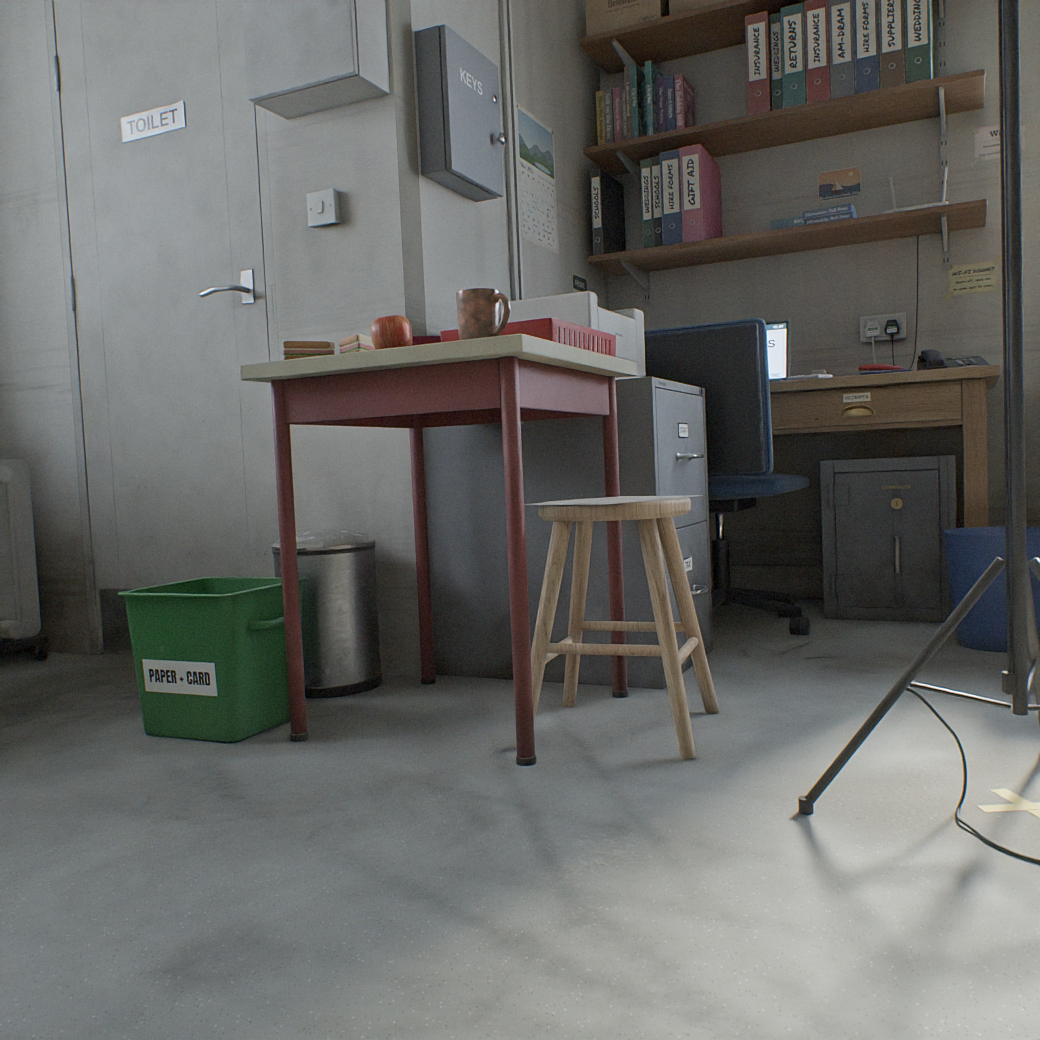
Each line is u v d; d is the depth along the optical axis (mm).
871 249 3265
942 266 3163
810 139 3307
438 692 2223
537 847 1293
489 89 2586
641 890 1149
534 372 1704
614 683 2100
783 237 3124
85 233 2807
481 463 2314
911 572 2858
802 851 1242
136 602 1918
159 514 2759
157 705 1930
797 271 3376
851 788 1467
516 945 1030
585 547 1926
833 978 938
